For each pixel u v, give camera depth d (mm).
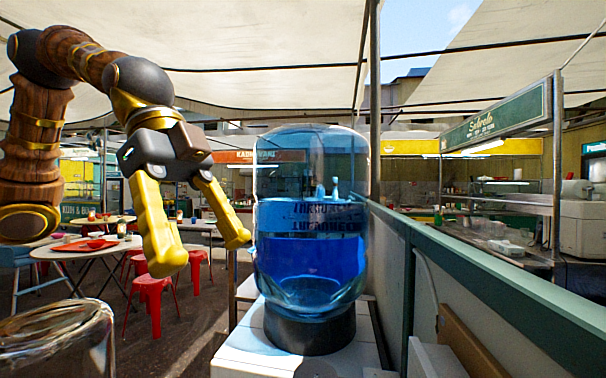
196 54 1942
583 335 80
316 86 2475
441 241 211
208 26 1560
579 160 3187
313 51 1825
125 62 224
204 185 256
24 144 371
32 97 353
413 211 4076
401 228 347
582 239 1283
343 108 3173
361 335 460
